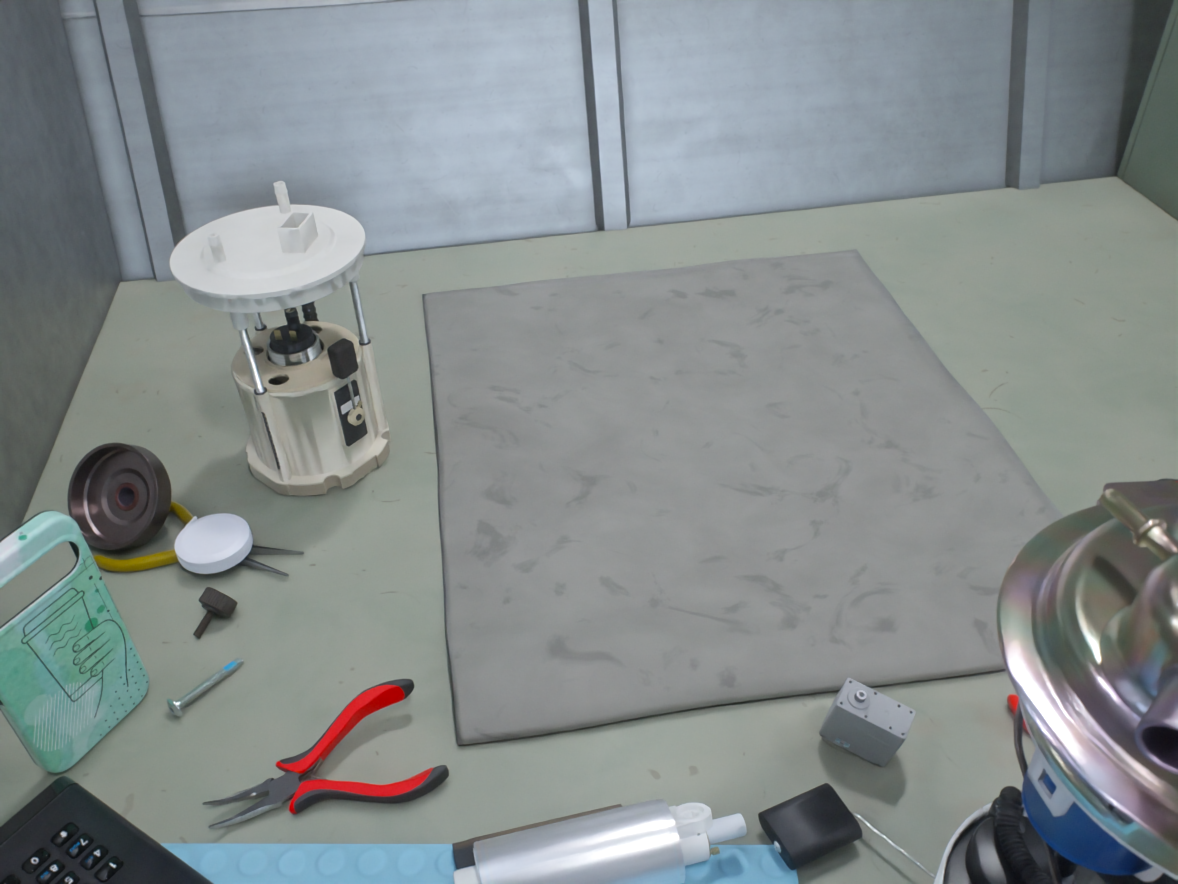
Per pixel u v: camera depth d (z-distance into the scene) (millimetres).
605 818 506
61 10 976
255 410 742
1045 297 959
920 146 1126
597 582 690
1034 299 956
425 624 670
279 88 1028
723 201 1119
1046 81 1121
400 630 667
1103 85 1130
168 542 740
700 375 876
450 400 861
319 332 791
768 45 1075
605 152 1071
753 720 602
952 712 601
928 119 1118
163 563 719
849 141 1115
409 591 693
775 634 629
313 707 621
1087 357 880
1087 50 1116
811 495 751
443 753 592
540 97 1063
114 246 1049
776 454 789
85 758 598
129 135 999
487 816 559
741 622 641
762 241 1066
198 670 647
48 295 860
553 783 574
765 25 1068
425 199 1081
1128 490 318
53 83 929
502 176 1084
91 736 598
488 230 1099
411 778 567
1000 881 366
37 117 883
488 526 737
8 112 825
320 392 730
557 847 493
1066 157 1150
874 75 1097
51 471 810
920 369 868
